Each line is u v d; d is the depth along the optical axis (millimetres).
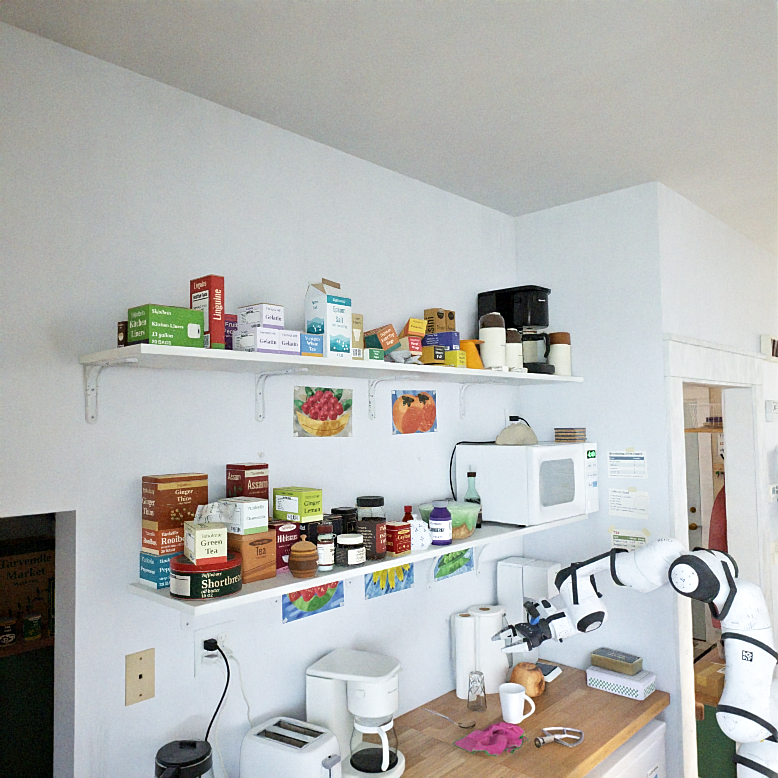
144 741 1569
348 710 1858
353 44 1525
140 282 1615
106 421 1539
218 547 1417
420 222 2394
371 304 2192
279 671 1858
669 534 2370
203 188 1754
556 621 1999
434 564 2319
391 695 1782
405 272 2322
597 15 1430
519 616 2517
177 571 1416
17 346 1409
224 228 1795
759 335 3311
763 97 1812
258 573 1566
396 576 2215
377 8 1394
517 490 2253
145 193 1635
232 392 1789
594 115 1903
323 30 1469
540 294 2458
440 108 1845
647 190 2457
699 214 2751
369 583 2123
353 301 2133
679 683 2333
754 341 3243
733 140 2092
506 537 2169
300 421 1950
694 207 2711
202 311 1446
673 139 2077
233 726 1744
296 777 1558
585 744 1981
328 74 1655
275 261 1914
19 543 3255
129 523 1567
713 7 1409
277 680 1851
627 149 2149
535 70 1652
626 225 2509
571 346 2653
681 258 2577
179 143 1709
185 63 1594
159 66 1605
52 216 1473
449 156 2182
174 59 1576
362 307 2161
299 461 1944
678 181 2449
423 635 2302
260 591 1469
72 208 1506
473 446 2384
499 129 1985
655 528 2405
